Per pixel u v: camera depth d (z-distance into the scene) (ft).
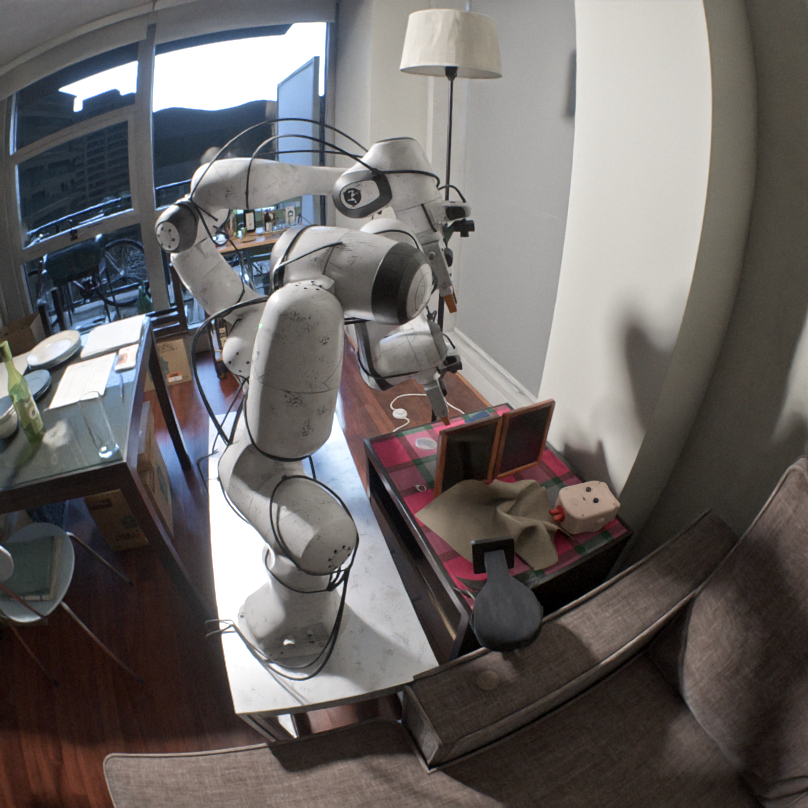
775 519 1.910
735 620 1.917
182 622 4.306
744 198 2.059
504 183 6.434
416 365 2.970
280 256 1.760
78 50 4.176
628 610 2.334
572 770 1.893
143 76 5.586
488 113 6.165
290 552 1.730
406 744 2.238
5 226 5.615
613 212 2.648
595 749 2.008
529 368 7.117
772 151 1.745
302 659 2.365
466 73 3.961
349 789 1.862
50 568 2.935
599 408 3.301
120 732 2.852
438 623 3.135
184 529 5.488
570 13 3.668
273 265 1.785
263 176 2.403
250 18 5.651
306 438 1.718
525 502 3.137
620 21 1.755
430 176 2.273
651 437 2.956
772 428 2.443
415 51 3.237
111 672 3.483
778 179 1.811
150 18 4.641
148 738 2.918
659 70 1.743
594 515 2.864
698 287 2.278
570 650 2.151
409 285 1.646
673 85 1.716
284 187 2.566
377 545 3.152
